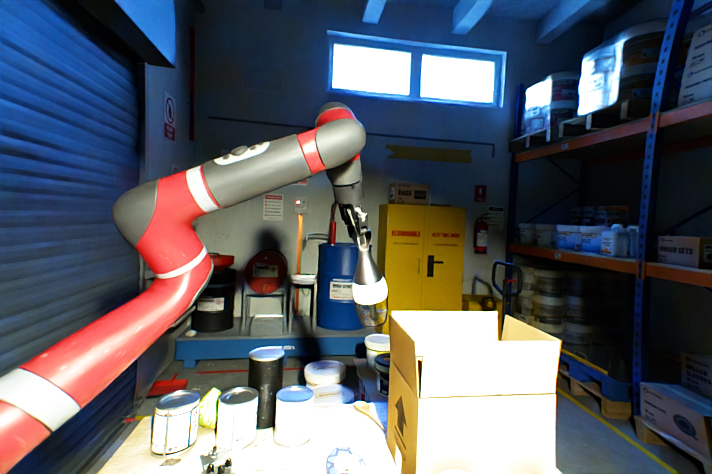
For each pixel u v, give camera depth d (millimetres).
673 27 3047
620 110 3404
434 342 854
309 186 4624
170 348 3905
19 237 1782
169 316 757
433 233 4369
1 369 1780
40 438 636
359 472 843
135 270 2844
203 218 4444
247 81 4459
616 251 3394
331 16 4592
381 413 1270
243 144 4483
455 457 884
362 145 786
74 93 2155
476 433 892
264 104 4505
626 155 4494
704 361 2919
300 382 3558
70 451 2278
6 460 607
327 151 750
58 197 2016
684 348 4019
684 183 4041
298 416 1074
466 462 889
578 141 3838
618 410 3262
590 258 3622
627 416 3274
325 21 4583
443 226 4385
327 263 4147
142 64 2884
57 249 2002
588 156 4835
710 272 2674
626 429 3121
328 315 4139
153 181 737
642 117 3180
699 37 2919
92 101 2304
